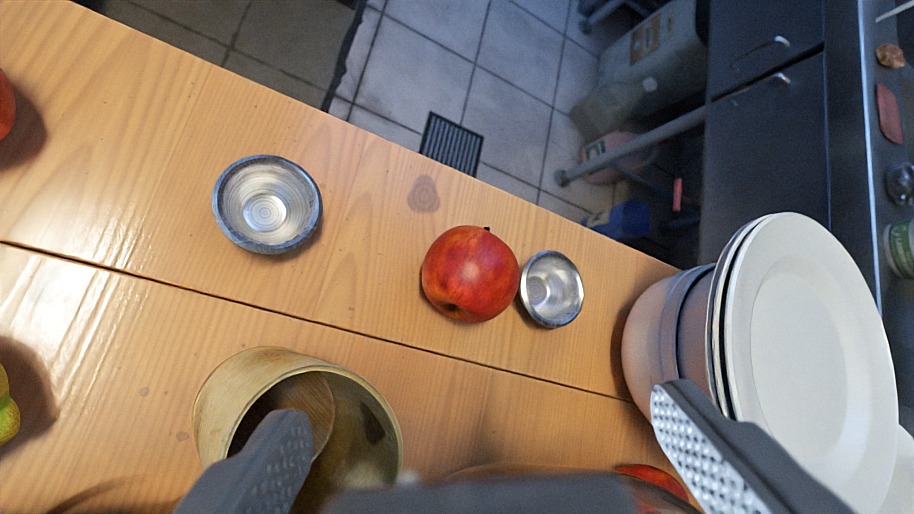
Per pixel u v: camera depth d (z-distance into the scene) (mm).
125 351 264
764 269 327
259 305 302
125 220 275
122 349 264
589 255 445
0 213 249
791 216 351
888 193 801
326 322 320
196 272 288
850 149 812
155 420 266
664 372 363
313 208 303
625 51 1730
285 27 1282
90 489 247
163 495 262
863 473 342
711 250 1008
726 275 310
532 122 1650
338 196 339
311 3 1330
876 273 725
